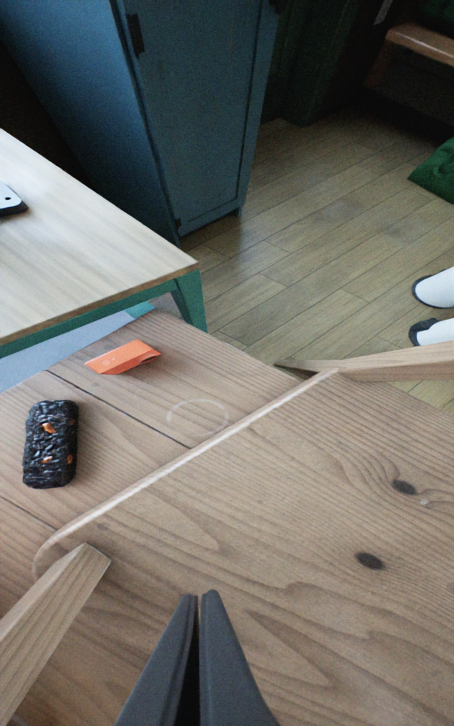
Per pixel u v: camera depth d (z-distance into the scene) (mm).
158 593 188
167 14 431
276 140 1339
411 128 1410
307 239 1193
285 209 1229
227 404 253
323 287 1134
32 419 218
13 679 111
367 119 1424
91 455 233
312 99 1234
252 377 262
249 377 262
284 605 191
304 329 1077
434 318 1063
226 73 572
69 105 634
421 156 1380
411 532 210
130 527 197
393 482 219
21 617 132
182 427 245
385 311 1124
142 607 185
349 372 227
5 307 223
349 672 184
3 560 209
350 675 183
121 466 233
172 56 487
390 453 225
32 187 256
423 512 214
